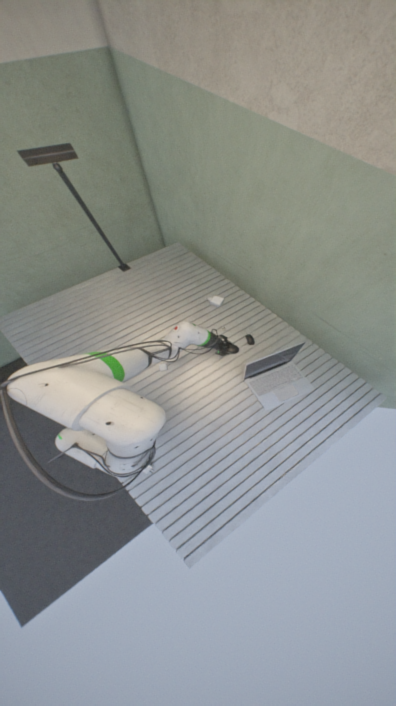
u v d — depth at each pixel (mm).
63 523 1207
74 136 720
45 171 755
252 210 691
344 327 814
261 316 956
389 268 532
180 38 467
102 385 282
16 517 1209
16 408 1440
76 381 272
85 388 266
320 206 533
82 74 617
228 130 548
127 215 1084
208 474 705
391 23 286
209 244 1031
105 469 470
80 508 1237
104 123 735
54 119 661
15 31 506
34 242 940
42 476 232
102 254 1203
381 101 342
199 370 846
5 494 1250
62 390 257
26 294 1145
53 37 540
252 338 883
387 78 322
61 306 939
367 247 530
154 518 653
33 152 517
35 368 274
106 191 928
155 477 696
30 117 631
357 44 317
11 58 532
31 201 807
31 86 585
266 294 1019
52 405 250
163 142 734
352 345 864
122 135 792
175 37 472
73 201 888
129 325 914
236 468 715
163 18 460
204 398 803
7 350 1437
